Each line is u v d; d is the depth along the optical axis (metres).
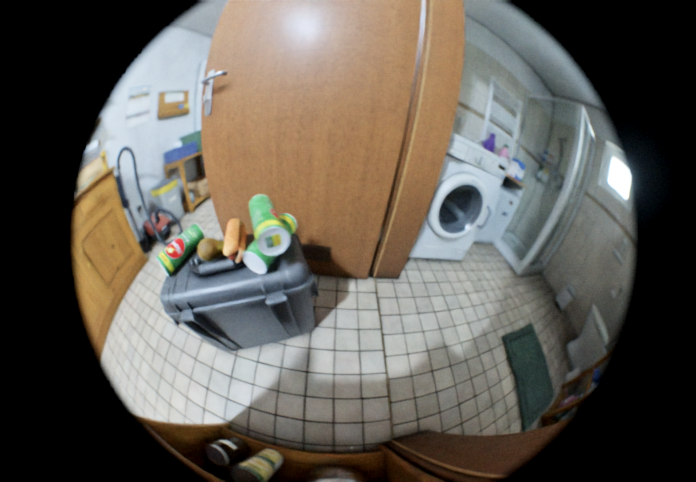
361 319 0.714
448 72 0.306
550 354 0.352
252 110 0.387
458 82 0.325
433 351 0.589
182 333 0.398
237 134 0.433
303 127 0.450
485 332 0.646
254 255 0.303
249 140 0.457
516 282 0.996
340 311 0.735
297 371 0.474
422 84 0.358
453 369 0.502
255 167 0.525
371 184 0.581
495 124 0.913
